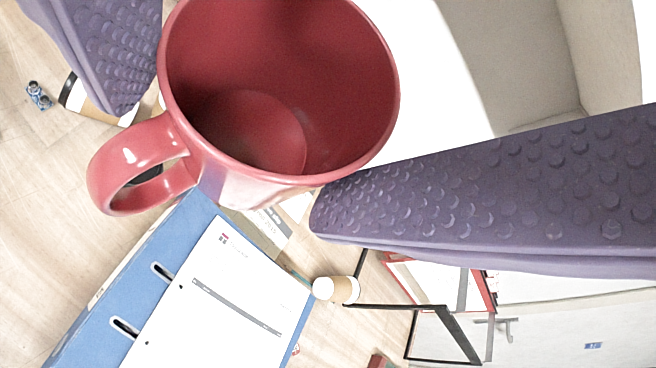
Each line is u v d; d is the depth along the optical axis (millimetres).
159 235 299
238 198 108
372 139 93
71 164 284
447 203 53
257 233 495
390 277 807
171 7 443
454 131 537
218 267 343
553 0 303
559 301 719
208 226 352
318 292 531
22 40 239
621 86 204
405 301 847
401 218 63
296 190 83
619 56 186
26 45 244
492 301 648
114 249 308
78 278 262
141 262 274
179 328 281
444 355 1409
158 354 252
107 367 210
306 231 592
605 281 596
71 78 251
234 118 161
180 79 95
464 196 51
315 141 164
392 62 94
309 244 589
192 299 304
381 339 703
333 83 131
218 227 358
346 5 94
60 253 253
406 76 503
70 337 196
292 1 97
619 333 711
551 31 335
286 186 74
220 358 306
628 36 156
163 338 263
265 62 140
